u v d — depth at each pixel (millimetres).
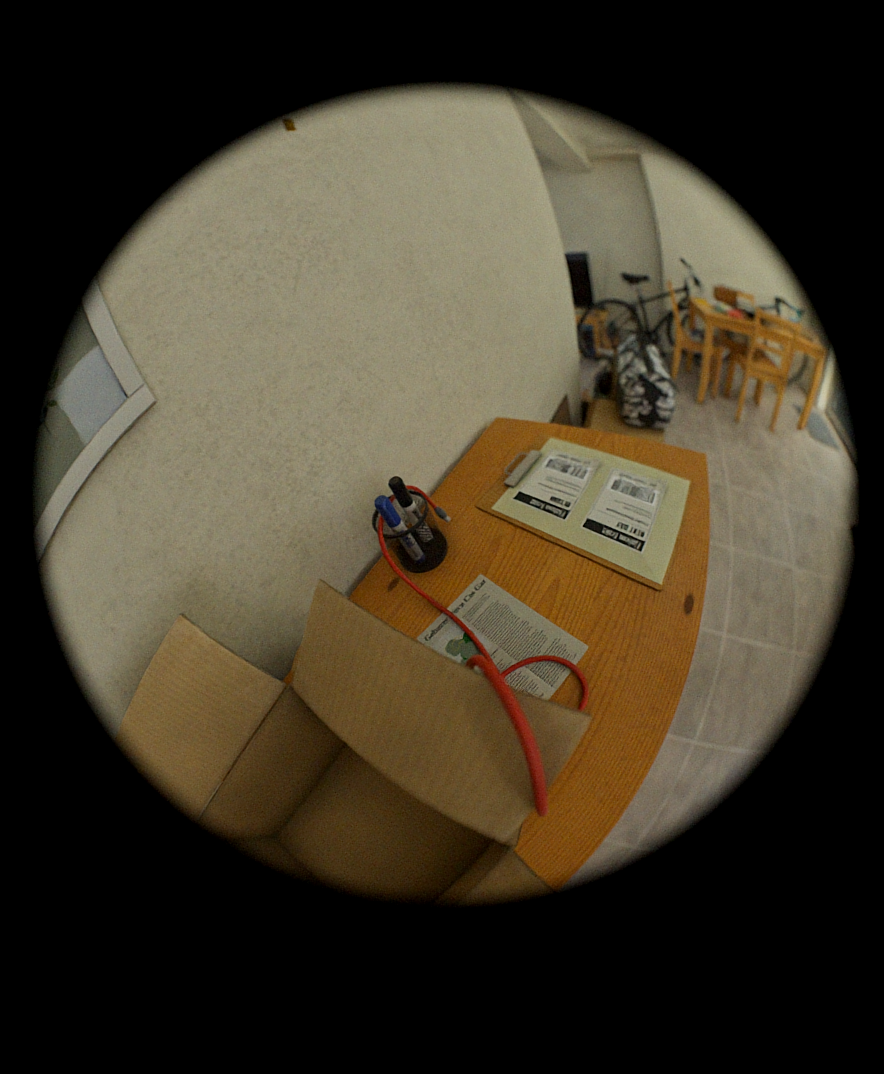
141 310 127
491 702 116
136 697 90
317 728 216
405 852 136
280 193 175
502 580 374
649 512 359
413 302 407
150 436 180
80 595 113
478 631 332
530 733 91
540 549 388
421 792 111
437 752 118
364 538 455
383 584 426
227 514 271
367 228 291
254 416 274
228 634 283
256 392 268
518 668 284
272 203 177
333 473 383
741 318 963
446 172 338
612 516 379
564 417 1145
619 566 325
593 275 2381
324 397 341
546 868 95
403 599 397
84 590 119
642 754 162
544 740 98
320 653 180
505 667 290
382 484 462
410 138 241
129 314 117
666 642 237
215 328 204
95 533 136
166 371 176
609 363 2345
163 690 111
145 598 189
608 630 278
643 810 366
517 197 542
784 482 888
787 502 816
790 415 1121
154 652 191
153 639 193
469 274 490
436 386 506
